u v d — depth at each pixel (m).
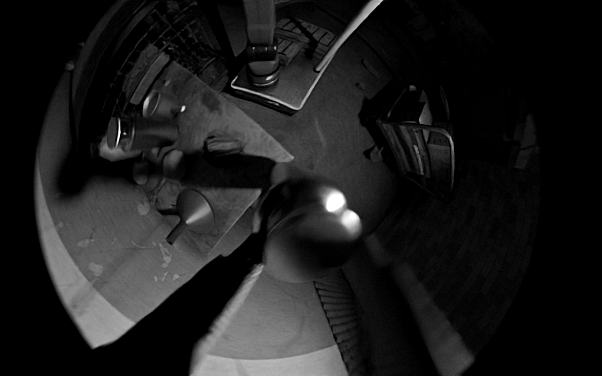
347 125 1.086
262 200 0.099
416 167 0.681
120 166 0.176
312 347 0.217
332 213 0.065
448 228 0.494
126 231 0.130
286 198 0.098
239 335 0.174
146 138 0.126
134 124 0.080
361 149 1.171
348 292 0.961
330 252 0.072
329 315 0.499
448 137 0.192
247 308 0.314
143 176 0.217
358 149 1.166
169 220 0.316
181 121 0.246
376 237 1.409
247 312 0.294
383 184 1.334
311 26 0.364
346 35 0.222
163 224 0.311
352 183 1.254
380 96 1.019
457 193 0.507
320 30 0.383
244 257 0.061
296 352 0.175
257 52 0.312
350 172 1.218
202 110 0.253
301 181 0.098
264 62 0.416
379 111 1.076
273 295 0.475
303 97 0.729
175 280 0.198
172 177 0.224
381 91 0.998
